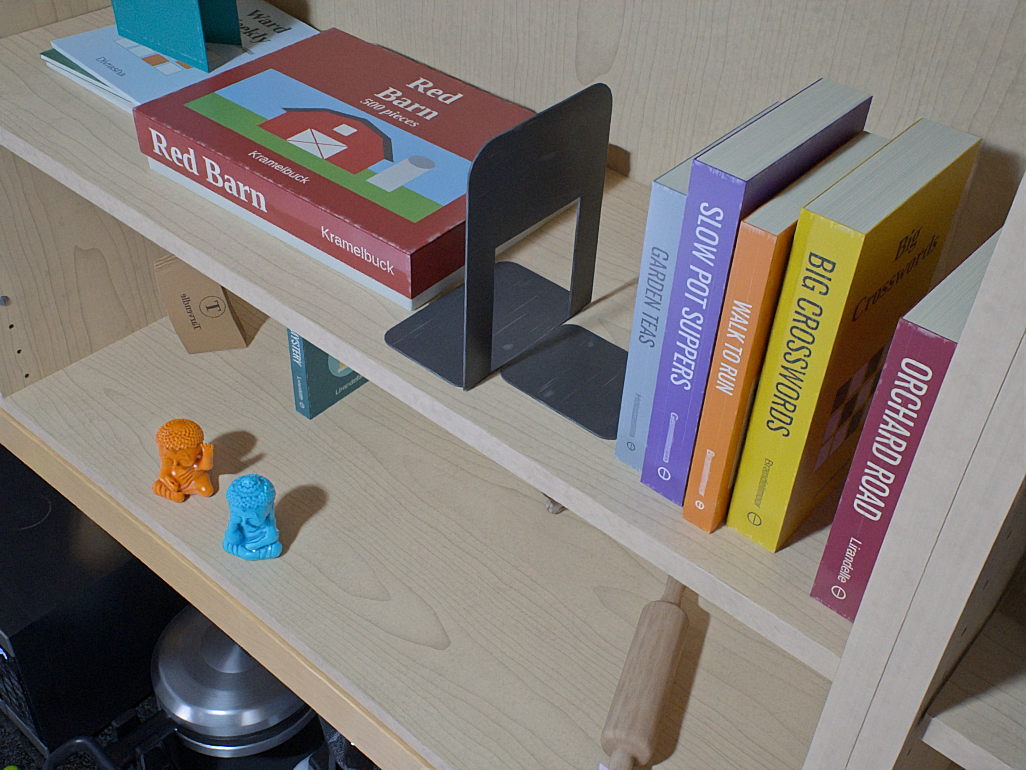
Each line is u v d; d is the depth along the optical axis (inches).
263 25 40.82
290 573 40.61
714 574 23.41
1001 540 18.44
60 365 48.20
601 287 30.85
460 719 36.48
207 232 31.92
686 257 21.29
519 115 33.96
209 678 55.41
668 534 24.17
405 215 29.55
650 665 36.39
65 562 57.18
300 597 39.83
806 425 21.63
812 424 21.67
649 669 36.28
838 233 19.17
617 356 28.53
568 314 29.61
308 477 44.20
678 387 23.07
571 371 28.00
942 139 21.42
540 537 42.41
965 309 18.87
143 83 37.05
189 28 37.20
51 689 57.63
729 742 36.36
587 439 26.27
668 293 22.35
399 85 35.03
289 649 39.19
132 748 54.21
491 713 36.69
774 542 23.73
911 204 20.03
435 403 27.12
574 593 40.50
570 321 29.64
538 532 42.59
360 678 37.46
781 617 22.67
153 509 42.63
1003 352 16.14
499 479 44.59
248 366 49.03
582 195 27.35
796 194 20.50
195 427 41.94
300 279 30.47
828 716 22.31
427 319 29.32
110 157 34.65
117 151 34.93
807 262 19.85
